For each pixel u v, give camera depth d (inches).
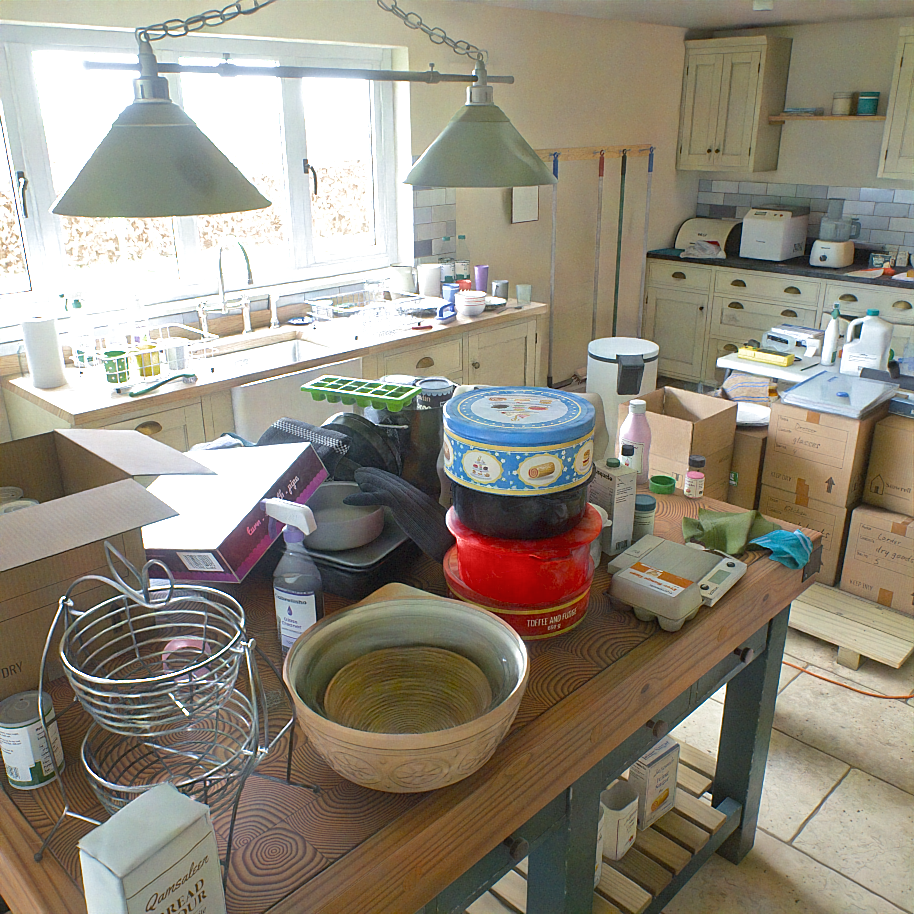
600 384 169.98
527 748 50.21
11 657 54.14
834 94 203.15
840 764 100.09
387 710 51.81
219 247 135.88
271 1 49.89
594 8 175.12
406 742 41.67
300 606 57.05
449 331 148.71
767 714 81.46
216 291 147.61
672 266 224.35
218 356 137.48
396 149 166.41
